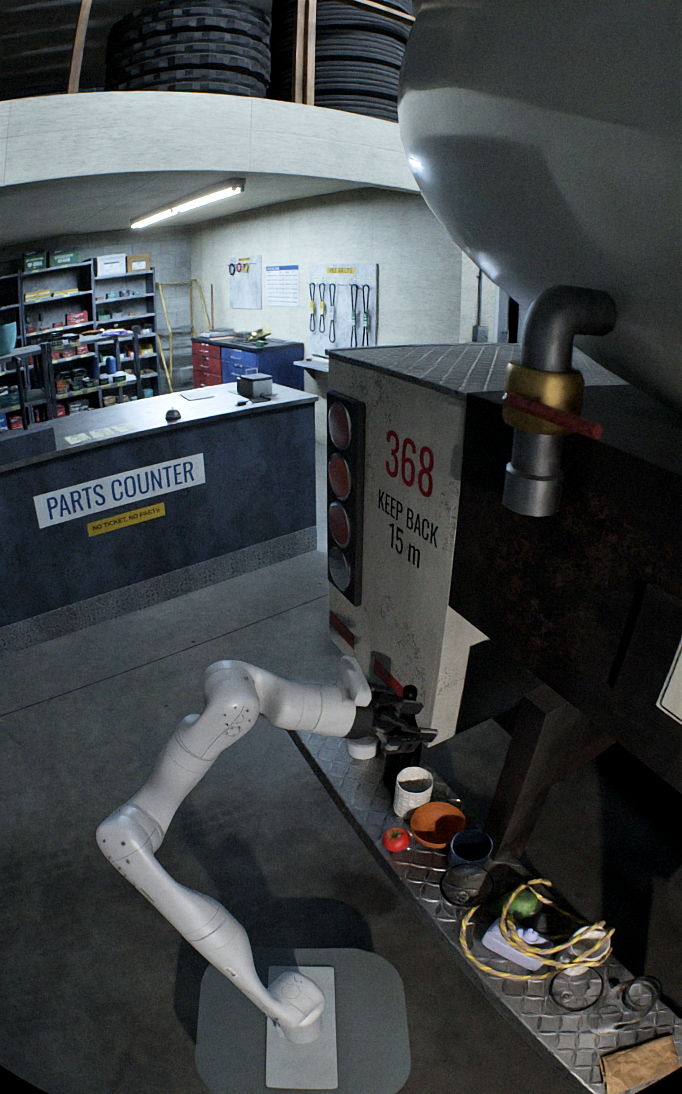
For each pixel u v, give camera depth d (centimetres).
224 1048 79.8
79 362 639.7
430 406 104.4
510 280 94.0
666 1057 48.8
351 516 137.7
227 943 70.5
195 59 211.2
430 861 104.5
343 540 142.8
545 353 66.0
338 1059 79.0
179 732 72.1
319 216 460.2
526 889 91.3
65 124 173.4
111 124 186.5
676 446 71.7
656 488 64.2
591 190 64.0
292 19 254.2
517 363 70.3
